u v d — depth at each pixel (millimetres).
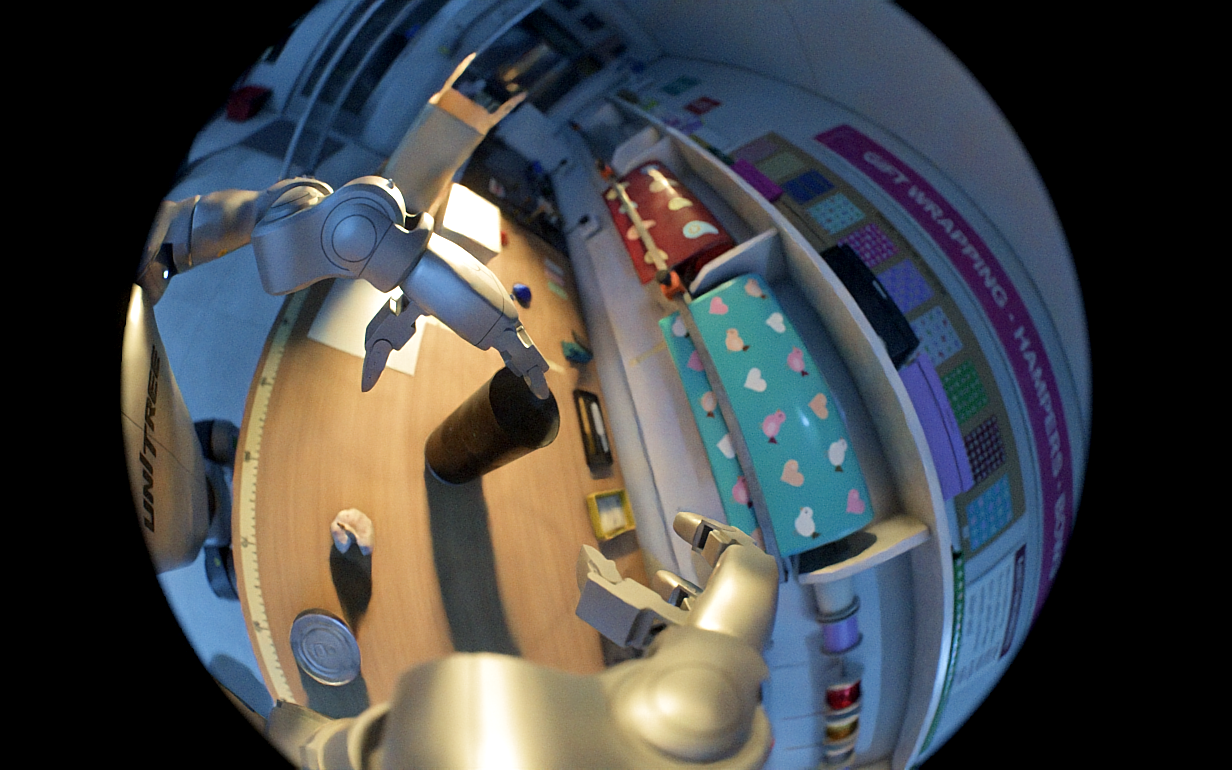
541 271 891
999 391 207
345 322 327
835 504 329
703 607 97
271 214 60
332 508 233
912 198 361
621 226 736
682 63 1092
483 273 183
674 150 735
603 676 56
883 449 382
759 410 435
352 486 267
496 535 409
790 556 375
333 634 138
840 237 493
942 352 321
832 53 276
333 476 250
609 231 1000
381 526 277
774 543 352
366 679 145
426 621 255
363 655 164
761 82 705
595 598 123
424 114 310
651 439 717
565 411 690
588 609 124
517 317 197
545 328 772
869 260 445
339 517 219
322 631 130
